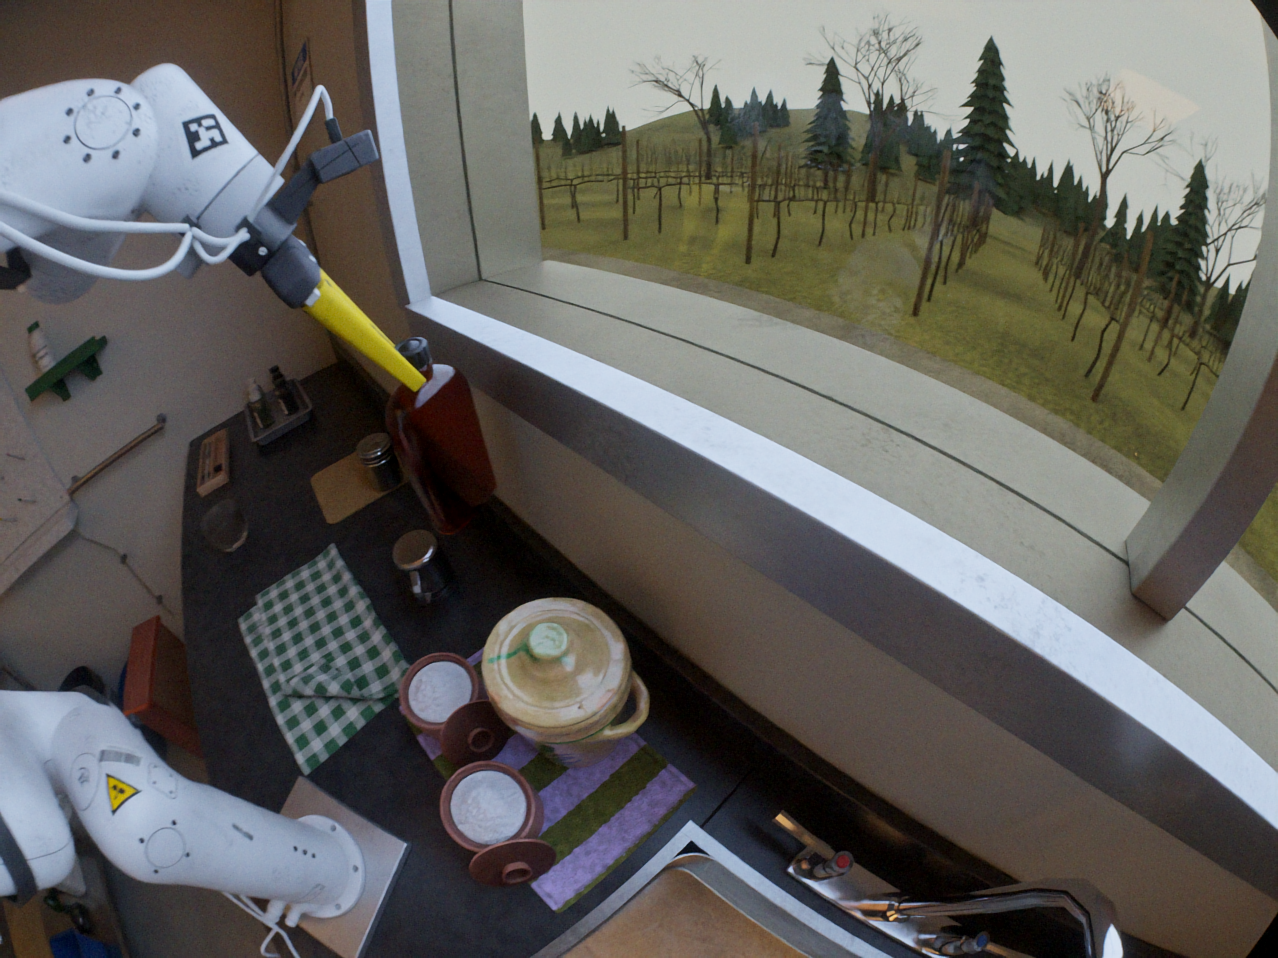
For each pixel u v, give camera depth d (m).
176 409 0.946
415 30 0.321
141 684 0.642
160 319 0.800
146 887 0.478
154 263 0.712
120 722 0.155
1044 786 0.161
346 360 1.127
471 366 0.438
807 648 0.296
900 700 0.245
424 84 0.375
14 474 0.476
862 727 0.287
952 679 0.181
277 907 0.222
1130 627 0.128
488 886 0.321
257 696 0.460
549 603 0.381
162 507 0.997
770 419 0.281
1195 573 0.101
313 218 0.865
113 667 0.902
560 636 0.324
